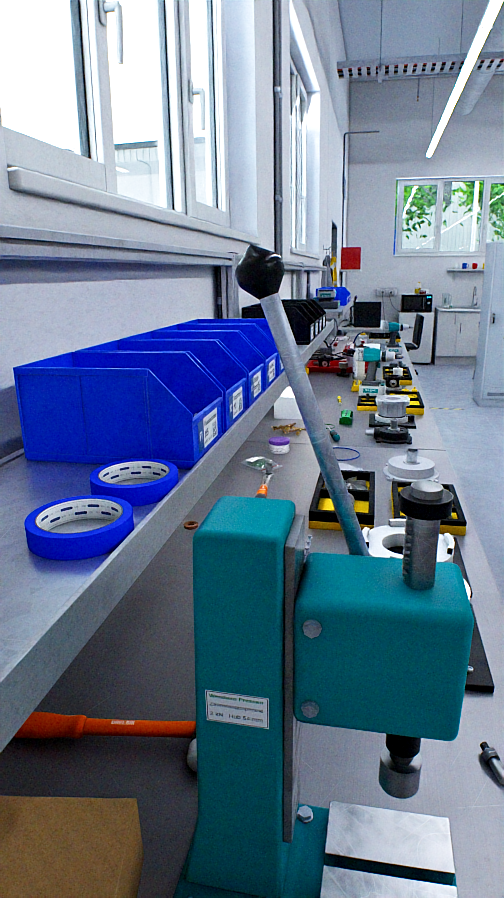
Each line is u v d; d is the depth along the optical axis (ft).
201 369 2.621
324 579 1.347
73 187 3.039
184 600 3.367
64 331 3.148
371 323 25.872
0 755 2.250
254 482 5.269
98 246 3.106
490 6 11.491
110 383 2.233
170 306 4.775
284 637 1.343
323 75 15.992
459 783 2.092
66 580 1.453
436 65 16.282
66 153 3.665
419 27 22.100
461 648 1.210
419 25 21.911
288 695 1.392
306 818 1.853
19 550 1.617
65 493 2.045
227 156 7.560
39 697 1.156
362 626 1.245
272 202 9.094
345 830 1.753
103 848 1.587
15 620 1.281
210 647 1.365
